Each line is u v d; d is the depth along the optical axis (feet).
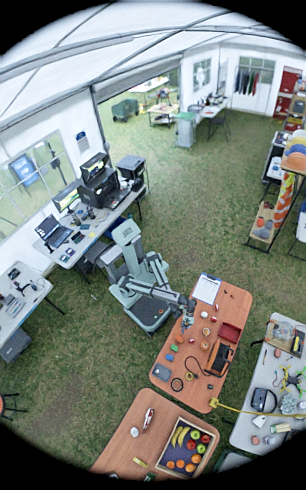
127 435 4.739
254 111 22.478
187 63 15.413
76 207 10.504
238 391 7.056
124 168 12.068
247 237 11.503
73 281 10.596
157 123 22.355
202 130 20.439
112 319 9.205
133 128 21.989
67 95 8.253
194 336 6.242
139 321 8.211
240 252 10.915
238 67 20.051
